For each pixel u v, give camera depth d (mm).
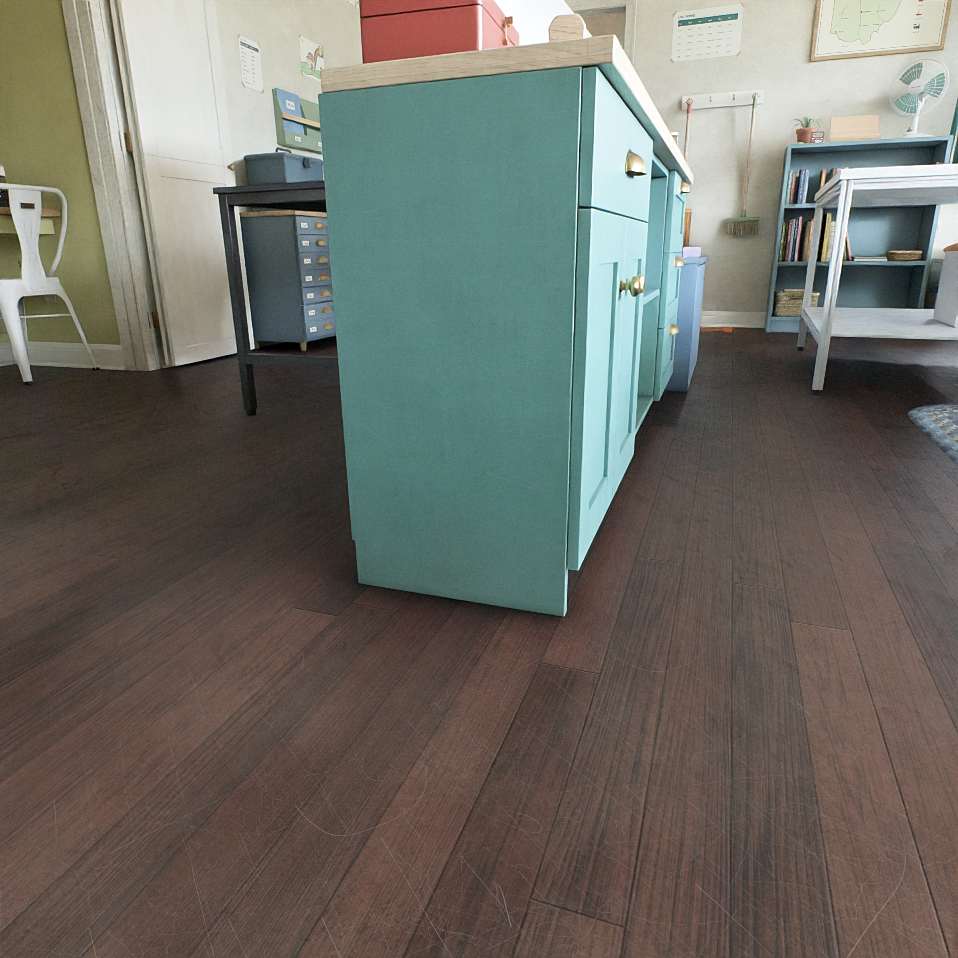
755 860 632
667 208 1967
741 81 4340
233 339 3784
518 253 910
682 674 910
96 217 3205
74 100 3051
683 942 558
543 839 659
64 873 629
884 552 1259
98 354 3442
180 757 774
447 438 1031
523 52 834
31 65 3072
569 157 852
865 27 4033
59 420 2377
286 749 784
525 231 898
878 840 651
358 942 563
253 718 837
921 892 597
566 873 622
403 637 1008
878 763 747
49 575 1221
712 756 763
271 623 1052
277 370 3313
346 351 1044
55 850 654
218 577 1204
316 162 3925
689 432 2092
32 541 1368
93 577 1211
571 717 830
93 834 672
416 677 913
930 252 4025
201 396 2738
